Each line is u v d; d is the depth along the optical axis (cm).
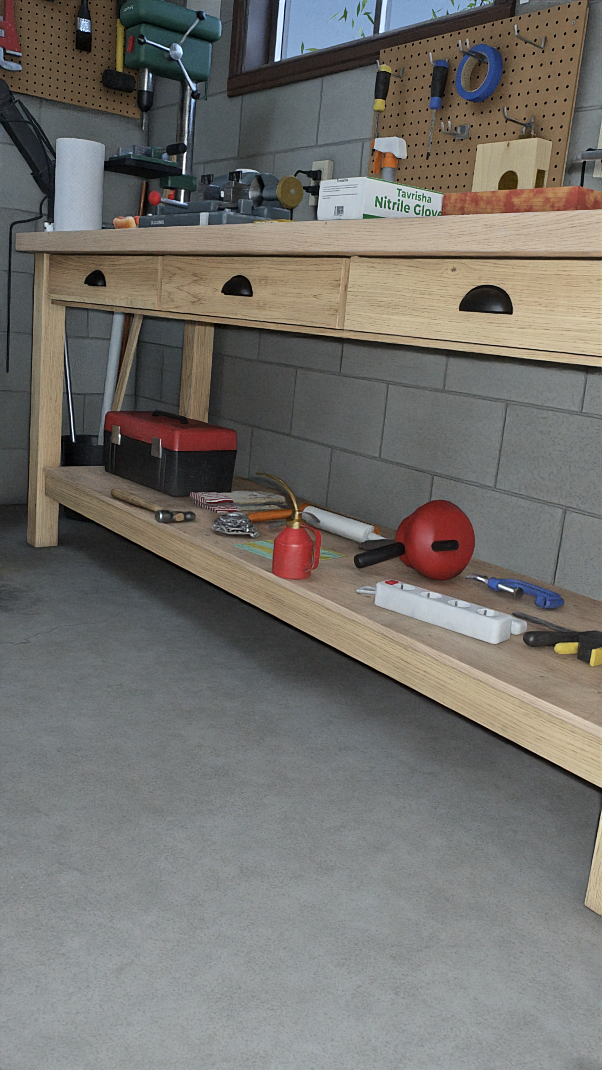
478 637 156.9
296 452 275.5
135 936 113.3
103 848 130.8
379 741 172.8
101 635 213.8
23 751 156.3
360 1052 98.6
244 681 194.9
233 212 191.8
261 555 198.5
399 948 115.7
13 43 294.1
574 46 188.3
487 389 215.3
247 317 186.1
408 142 227.3
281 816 143.6
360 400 251.1
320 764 161.6
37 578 252.0
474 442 219.5
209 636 219.8
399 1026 102.8
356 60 242.6
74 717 170.8
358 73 243.6
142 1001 102.9
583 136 190.7
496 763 168.3
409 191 154.6
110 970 107.2
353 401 253.5
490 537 217.4
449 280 142.2
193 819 140.5
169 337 331.2
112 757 157.2
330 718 180.7
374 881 129.1
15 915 115.1
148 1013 101.2
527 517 208.4
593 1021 106.3
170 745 163.4
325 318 166.5
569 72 189.6
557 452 200.8
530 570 208.7
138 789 147.6
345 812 146.6
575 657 152.9
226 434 256.7
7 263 315.7
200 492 249.2
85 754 157.3
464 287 139.8
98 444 331.3
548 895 129.7
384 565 200.2
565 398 198.3
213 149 300.9
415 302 148.3
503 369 211.2
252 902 122.0
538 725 135.4
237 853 132.7
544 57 194.2
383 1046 99.7
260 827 140.0
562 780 164.2
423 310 147.0
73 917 115.7
